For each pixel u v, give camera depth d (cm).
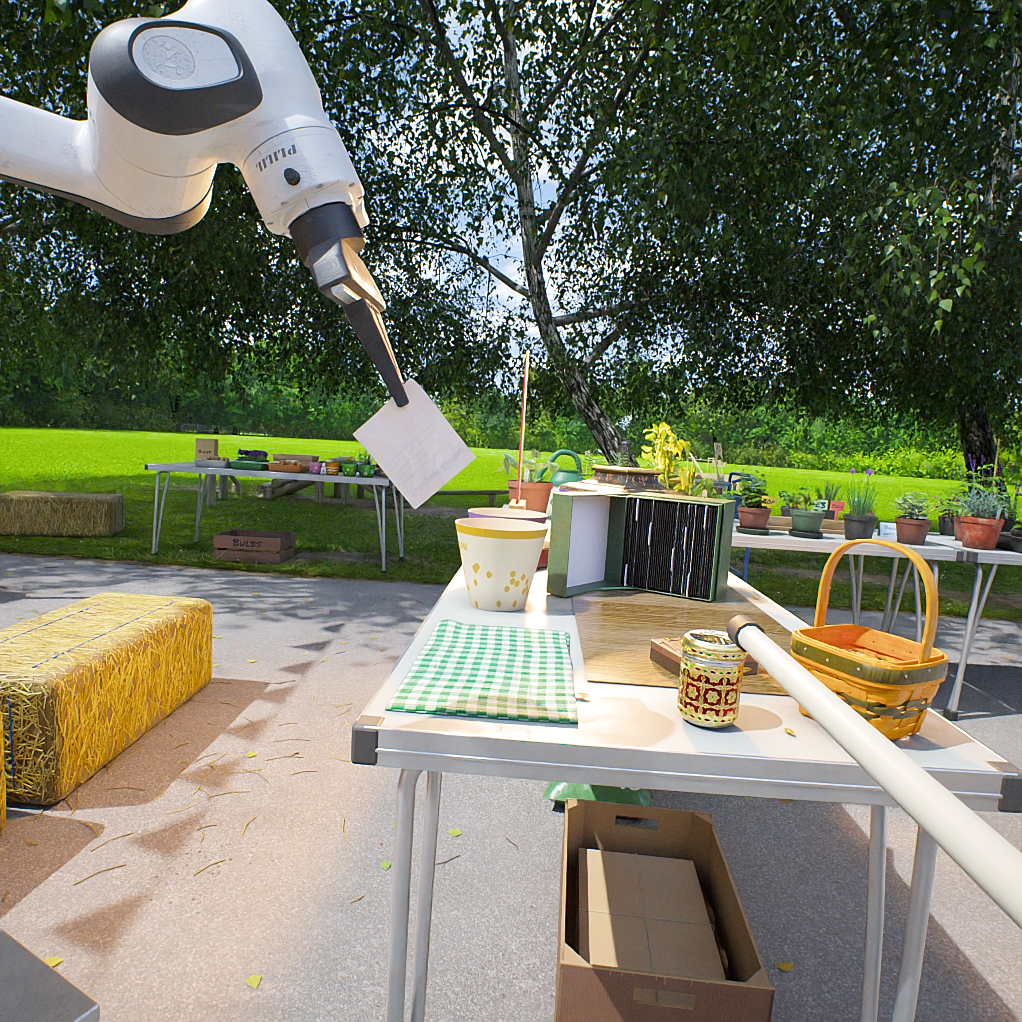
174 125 44.0
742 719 72.1
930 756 64.9
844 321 541.1
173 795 168.5
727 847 161.3
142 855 143.5
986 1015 112.3
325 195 50.7
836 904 141.5
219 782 176.6
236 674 256.2
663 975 99.0
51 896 128.2
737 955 115.9
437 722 66.7
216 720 214.4
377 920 129.4
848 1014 112.0
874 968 73.6
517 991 114.1
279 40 49.0
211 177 52.8
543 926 130.7
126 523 618.1
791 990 117.1
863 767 29.0
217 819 159.5
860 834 169.7
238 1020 104.0
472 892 139.6
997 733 240.9
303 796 172.8
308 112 49.8
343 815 165.4
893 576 305.9
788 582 527.4
